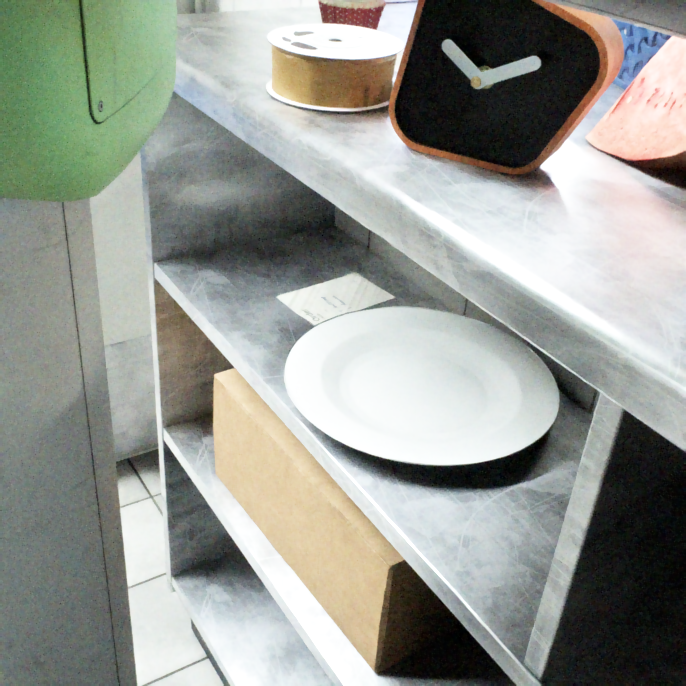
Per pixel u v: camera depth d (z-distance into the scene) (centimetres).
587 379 44.3
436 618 89.6
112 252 153.3
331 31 73.9
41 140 35.3
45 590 57.4
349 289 103.3
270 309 98.4
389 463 76.9
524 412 81.4
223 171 105.4
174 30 49.1
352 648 91.3
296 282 104.2
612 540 53.5
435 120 60.9
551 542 69.9
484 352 90.5
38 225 45.2
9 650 59.2
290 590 97.4
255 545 102.8
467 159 60.6
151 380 171.9
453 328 93.5
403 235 55.2
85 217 49.3
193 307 98.1
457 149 61.1
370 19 86.7
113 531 61.8
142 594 151.1
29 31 32.0
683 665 60.5
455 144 61.0
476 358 90.3
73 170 37.2
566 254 49.4
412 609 85.7
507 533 70.4
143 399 173.2
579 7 27.9
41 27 32.4
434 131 61.4
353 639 90.7
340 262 109.3
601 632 60.1
